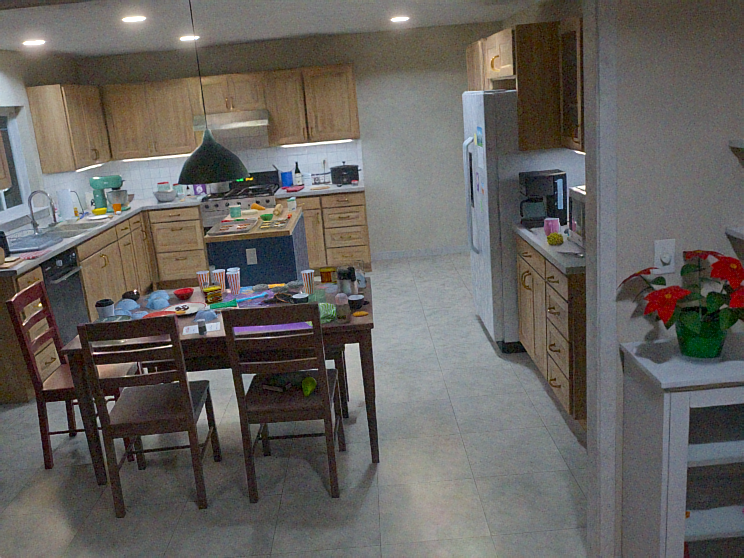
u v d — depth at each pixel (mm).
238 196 7353
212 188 7435
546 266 3817
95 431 3489
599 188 2224
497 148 4470
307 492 3337
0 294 4530
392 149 7655
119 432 3196
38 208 6273
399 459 3566
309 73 7126
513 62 4335
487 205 4577
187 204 7120
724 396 2053
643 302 2331
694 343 2113
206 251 7282
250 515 3187
